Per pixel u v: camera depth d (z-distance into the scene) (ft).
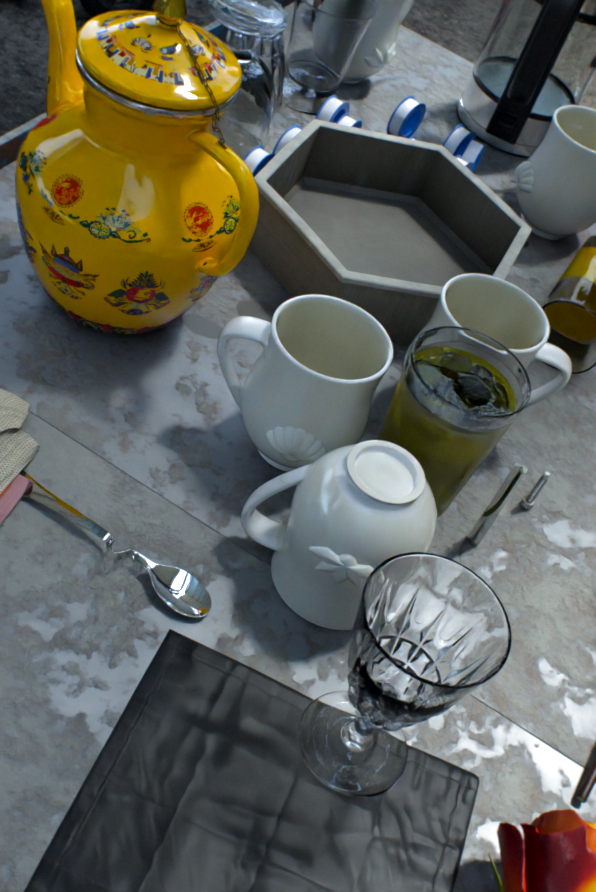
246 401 2.442
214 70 2.283
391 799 2.074
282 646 2.238
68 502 2.331
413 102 3.618
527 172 3.411
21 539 2.236
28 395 2.499
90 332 2.690
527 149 3.838
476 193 3.251
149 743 2.015
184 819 1.937
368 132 3.268
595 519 2.743
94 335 2.687
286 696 2.160
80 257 2.394
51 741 1.969
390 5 3.621
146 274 2.414
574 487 2.801
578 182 3.331
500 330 2.756
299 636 2.266
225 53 2.363
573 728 2.302
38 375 2.549
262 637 2.239
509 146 3.828
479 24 10.902
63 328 2.674
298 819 1.997
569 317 3.178
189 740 2.039
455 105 3.992
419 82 4.033
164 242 2.371
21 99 7.882
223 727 2.076
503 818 2.116
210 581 2.296
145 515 2.364
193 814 1.948
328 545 2.112
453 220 3.354
